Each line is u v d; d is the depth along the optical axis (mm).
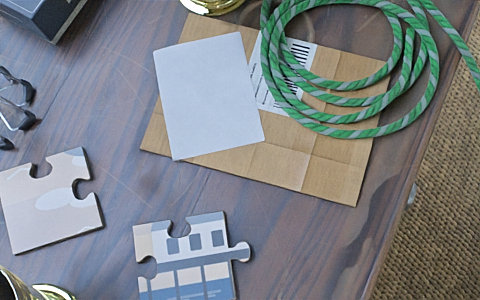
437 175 1328
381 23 490
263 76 476
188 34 486
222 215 447
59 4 465
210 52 481
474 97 1371
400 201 454
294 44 482
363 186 457
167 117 468
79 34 491
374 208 453
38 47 489
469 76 1384
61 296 436
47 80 482
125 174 462
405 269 1279
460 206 1310
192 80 475
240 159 460
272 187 458
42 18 455
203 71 477
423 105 464
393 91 457
